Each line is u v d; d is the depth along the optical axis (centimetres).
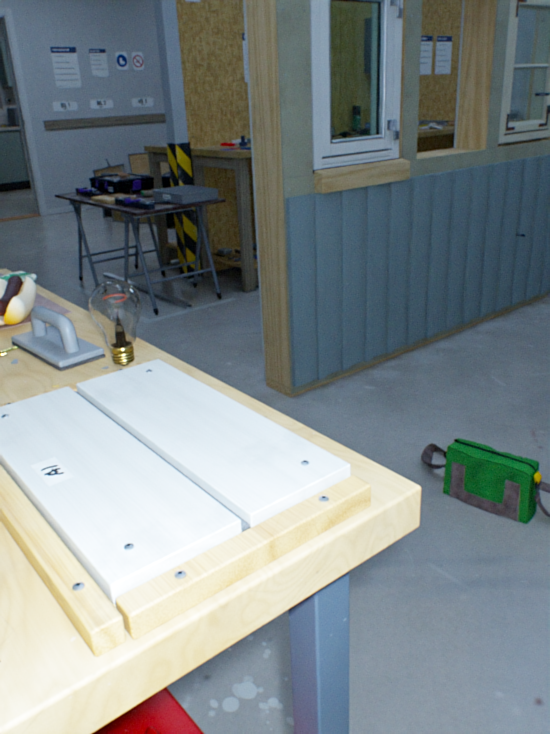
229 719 134.1
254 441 53.6
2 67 958.4
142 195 410.5
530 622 154.5
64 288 452.1
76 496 47.2
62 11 704.9
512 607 159.2
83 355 78.0
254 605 42.5
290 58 225.8
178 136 418.6
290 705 136.5
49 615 40.1
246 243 411.9
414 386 278.9
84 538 42.7
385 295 288.8
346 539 46.9
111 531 43.2
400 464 221.8
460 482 198.2
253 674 144.3
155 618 38.3
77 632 38.7
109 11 735.6
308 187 246.9
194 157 428.3
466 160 301.7
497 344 319.3
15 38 682.6
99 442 54.6
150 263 509.4
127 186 429.7
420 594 164.7
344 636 57.6
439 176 286.9
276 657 148.3
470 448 196.2
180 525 43.5
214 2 411.8
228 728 132.2
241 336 346.3
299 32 225.2
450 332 333.7
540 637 150.2
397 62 258.9
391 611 159.8
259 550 42.4
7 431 57.2
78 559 42.7
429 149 576.7
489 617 156.5
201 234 448.1
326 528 46.3
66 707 35.1
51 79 717.1
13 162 968.8
